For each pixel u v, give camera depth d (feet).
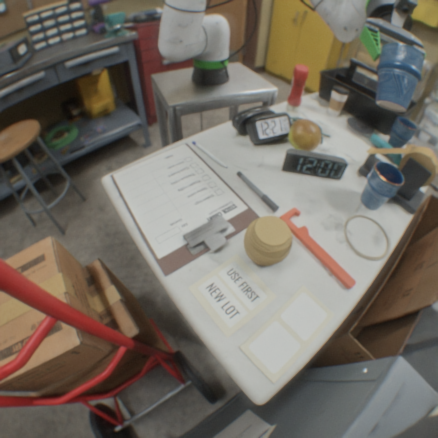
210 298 1.267
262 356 1.074
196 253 1.431
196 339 3.215
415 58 0.875
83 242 4.105
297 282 1.347
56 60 3.080
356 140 2.349
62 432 2.111
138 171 1.861
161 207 1.640
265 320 1.204
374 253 1.478
